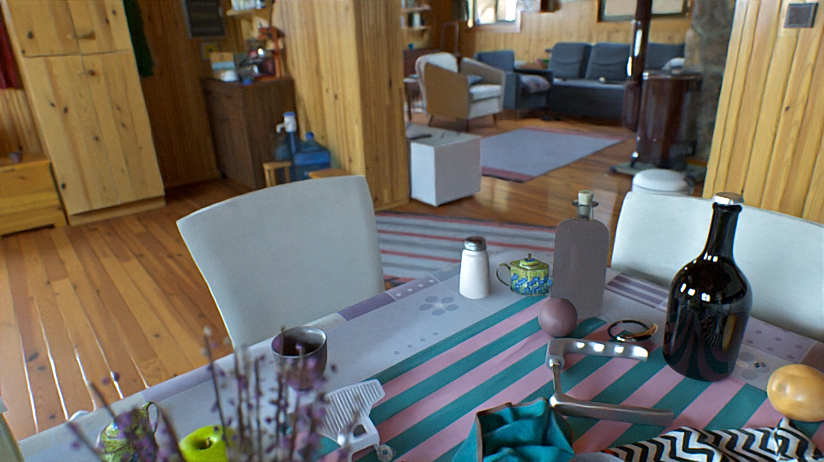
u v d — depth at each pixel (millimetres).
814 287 888
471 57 9229
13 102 3592
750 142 1635
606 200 3684
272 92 3830
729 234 647
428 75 6180
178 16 4096
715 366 682
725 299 648
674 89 3848
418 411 666
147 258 3015
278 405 309
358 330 849
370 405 660
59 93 3274
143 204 3821
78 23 3242
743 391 680
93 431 648
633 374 720
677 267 1058
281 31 3889
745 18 1560
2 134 3599
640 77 4175
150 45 4026
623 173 4302
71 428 224
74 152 3408
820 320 872
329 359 779
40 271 2898
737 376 710
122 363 2060
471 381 718
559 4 7621
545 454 542
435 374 735
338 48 3350
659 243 1086
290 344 736
